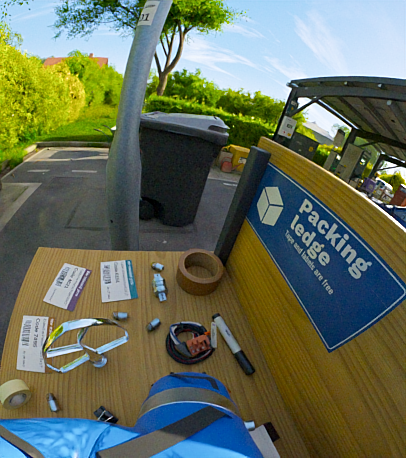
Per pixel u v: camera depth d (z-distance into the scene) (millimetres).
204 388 99
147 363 233
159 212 1948
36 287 240
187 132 1327
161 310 323
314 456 127
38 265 276
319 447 130
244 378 255
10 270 823
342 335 167
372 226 153
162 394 87
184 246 1772
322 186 213
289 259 264
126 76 430
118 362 216
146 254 424
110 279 332
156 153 1442
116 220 718
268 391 241
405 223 1962
